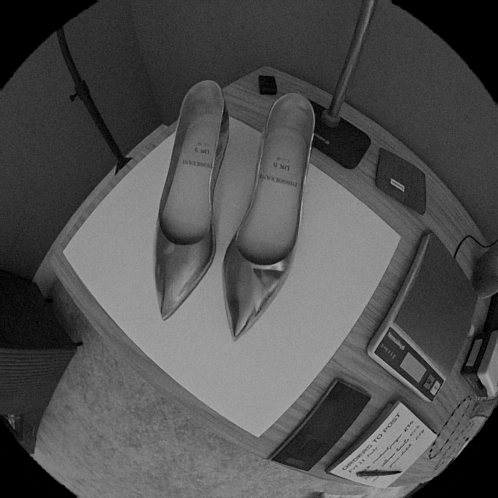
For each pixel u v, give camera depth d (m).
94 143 0.818
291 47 0.377
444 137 0.305
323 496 0.665
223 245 0.325
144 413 0.895
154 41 0.536
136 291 0.306
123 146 0.991
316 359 0.288
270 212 0.299
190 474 0.795
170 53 0.579
